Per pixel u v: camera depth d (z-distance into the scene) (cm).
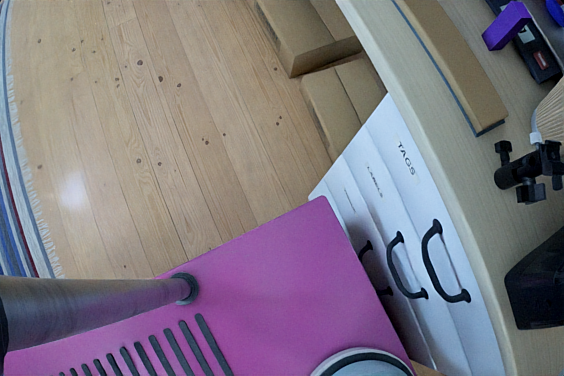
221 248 64.8
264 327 62.8
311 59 131.5
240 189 130.1
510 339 39.8
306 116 136.9
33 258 118.8
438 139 43.7
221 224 127.4
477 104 43.0
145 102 133.2
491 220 42.4
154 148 130.3
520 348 39.7
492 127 44.5
